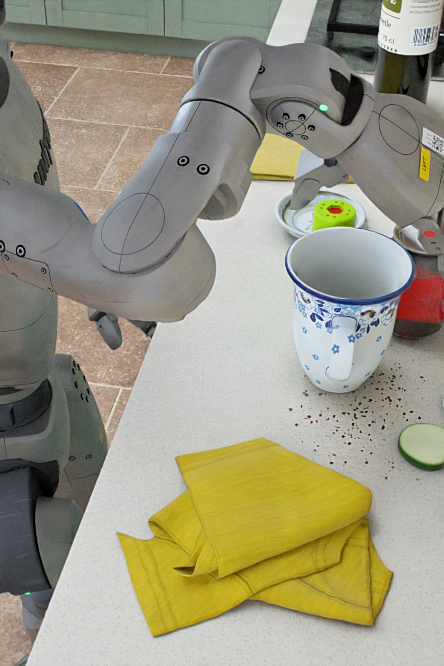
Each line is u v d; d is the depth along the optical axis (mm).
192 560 643
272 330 865
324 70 601
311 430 767
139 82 3339
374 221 1009
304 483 691
